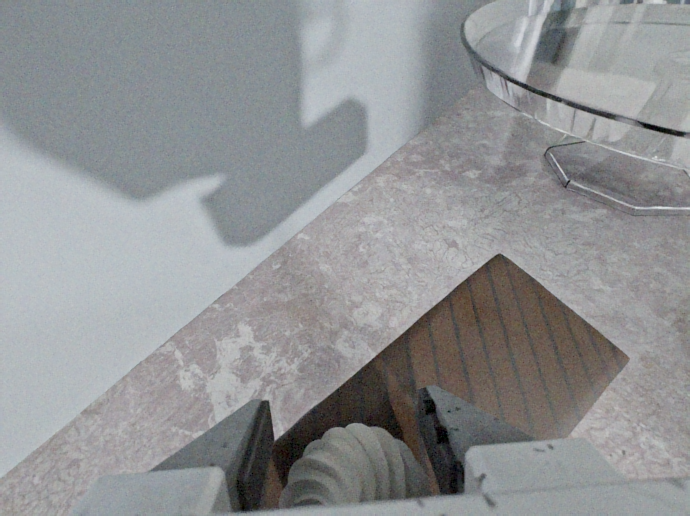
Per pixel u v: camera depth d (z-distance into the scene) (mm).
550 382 100
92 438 186
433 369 102
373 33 250
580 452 54
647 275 233
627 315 213
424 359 103
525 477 50
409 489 73
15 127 122
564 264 244
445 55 352
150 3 137
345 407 96
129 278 183
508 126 380
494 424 68
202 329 228
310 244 276
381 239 274
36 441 183
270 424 87
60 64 124
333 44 224
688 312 212
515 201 294
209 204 203
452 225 279
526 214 282
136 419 191
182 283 213
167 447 180
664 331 204
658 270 235
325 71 229
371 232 280
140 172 163
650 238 255
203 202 199
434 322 109
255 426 78
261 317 232
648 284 228
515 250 256
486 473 52
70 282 160
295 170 249
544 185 306
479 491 52
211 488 53
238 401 194
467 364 103
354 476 71
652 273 233
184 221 194
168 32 146
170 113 162
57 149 134
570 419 95
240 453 68
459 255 257
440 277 244
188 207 192
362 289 242
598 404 180
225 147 194
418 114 363
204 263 220
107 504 51
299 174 255
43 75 122
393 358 103
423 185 318
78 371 184
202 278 224
